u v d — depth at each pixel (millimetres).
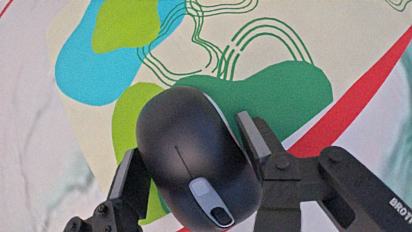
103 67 127
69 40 133
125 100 123
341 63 113
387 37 111
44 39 139
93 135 123
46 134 129
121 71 125
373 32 112
